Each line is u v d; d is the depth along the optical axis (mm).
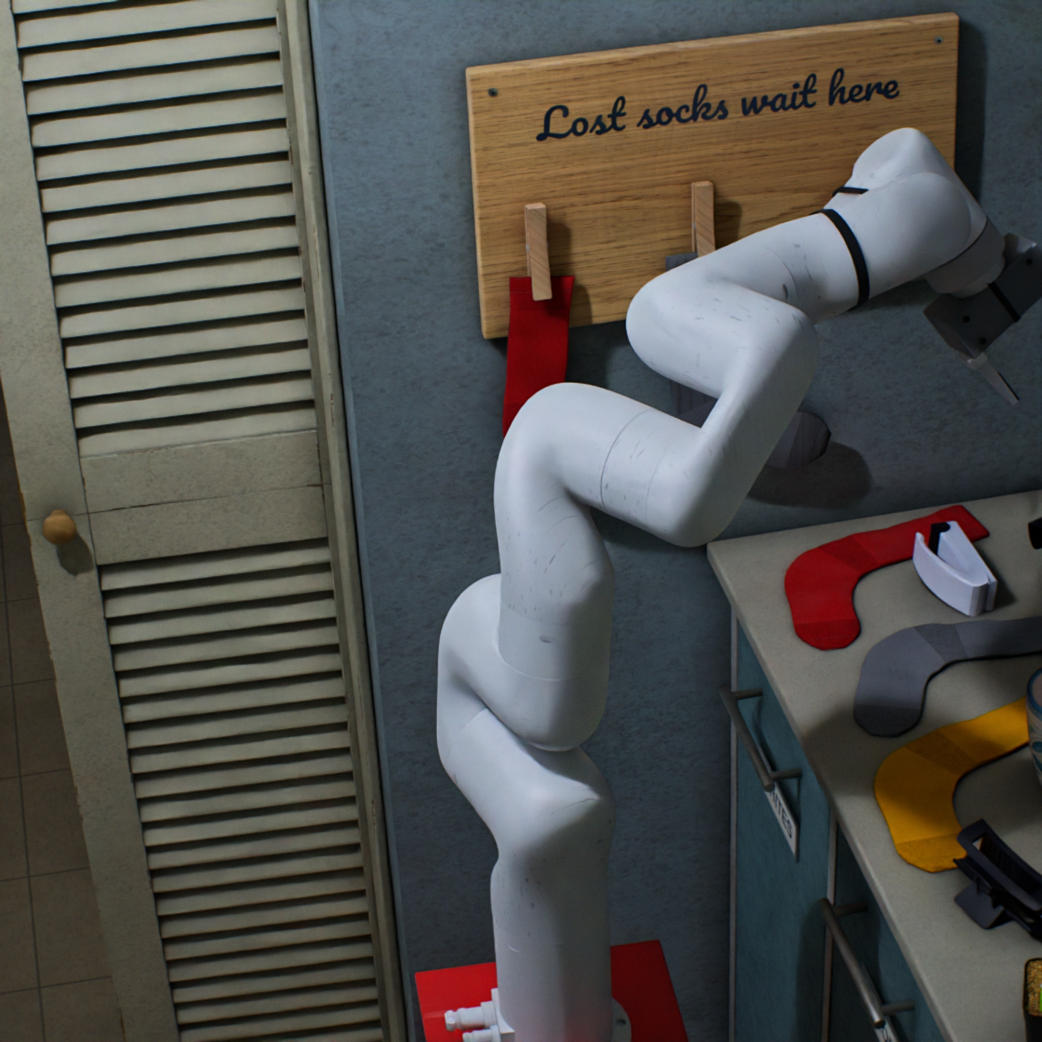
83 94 2270
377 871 2710
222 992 2866
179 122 2296
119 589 2570
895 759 2161
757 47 2186
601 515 2431
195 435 2474
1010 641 2299
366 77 2144
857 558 2421
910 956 1969
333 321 2342
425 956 2685
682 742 2600
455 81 2163
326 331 2346
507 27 2146
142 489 2492
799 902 2418
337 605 2601
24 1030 3225
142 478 2486
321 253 2302
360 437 2331
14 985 3297
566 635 1886
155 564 2555
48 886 3464
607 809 1981
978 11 2227
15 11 2212
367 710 2584
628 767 2603
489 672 1946
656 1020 2173
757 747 2496
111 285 2378
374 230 2223
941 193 2027
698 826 2666
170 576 2556
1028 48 2257
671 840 2668
